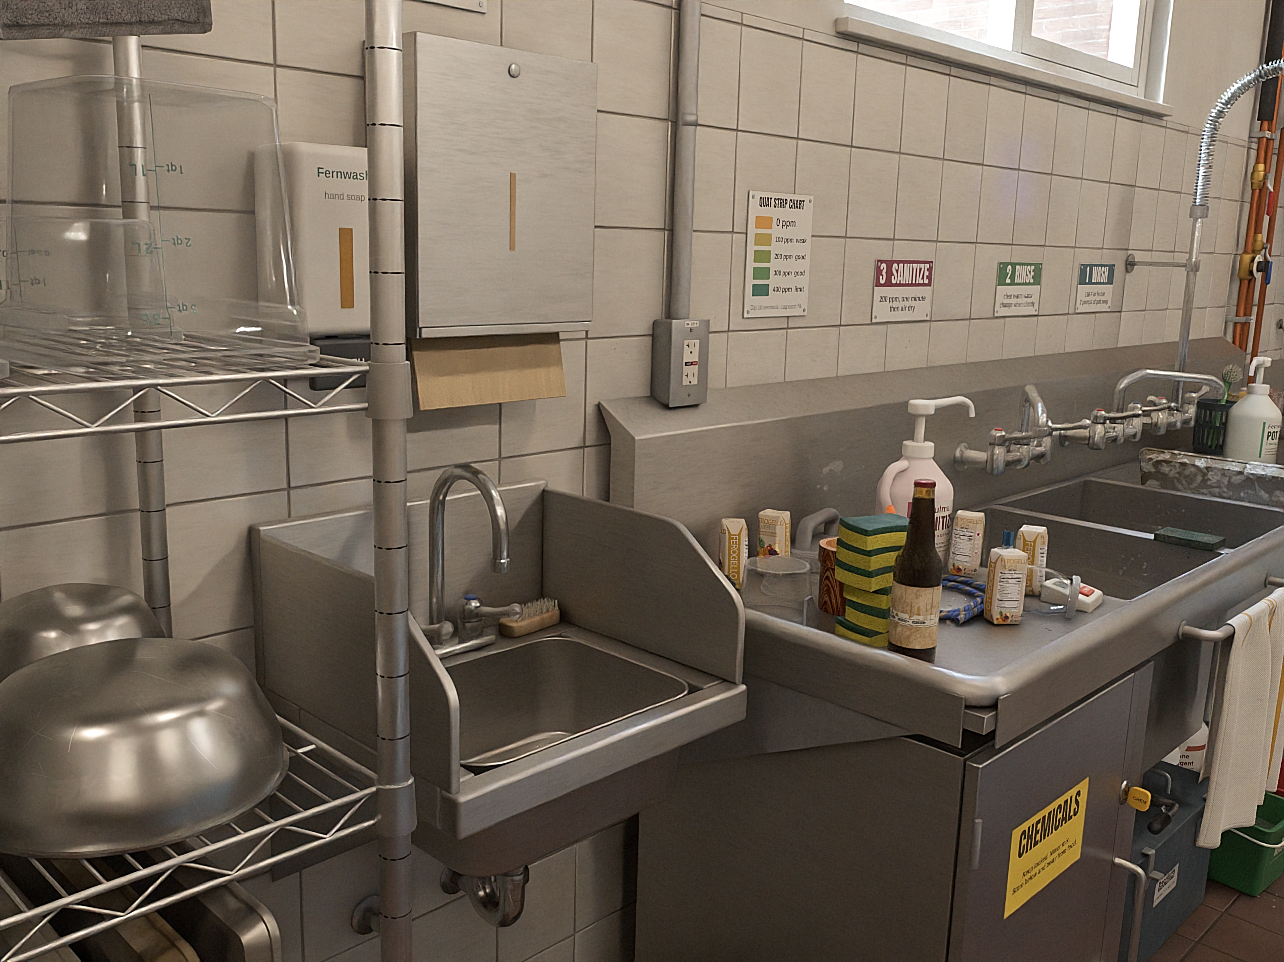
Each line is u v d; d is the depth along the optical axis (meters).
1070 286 2.713
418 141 1.263
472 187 1.324
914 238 2.199
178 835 0.814
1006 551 1.607
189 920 0.911
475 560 1.519
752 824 1.579
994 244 2.427
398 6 0.794
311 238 1.201
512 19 1.455
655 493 1.668
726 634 1.379
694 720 1.313
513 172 1.363
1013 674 1.336
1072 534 2.242
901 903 1.421
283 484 1.328
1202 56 3.061
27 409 1.119
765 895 1.578
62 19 0.656
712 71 1.730
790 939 1.556
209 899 0.889
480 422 1.520
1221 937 2.390
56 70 1.090
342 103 1.306
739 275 1.848
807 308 1.992
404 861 0.916
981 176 2.345
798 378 2.005
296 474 1.338
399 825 0.903
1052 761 1.471
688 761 1.631
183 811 0.814
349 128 1.317
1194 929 2.416
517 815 1.138
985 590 1.759
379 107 0.800
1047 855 1.507
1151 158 2.929
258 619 1.314
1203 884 2.494
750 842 1.586
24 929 0.838
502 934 1.699
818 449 1.943
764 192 1.854
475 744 1.451
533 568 1.596
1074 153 2.620
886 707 1.377
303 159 1.181
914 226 2.192
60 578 1.166
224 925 0.865
